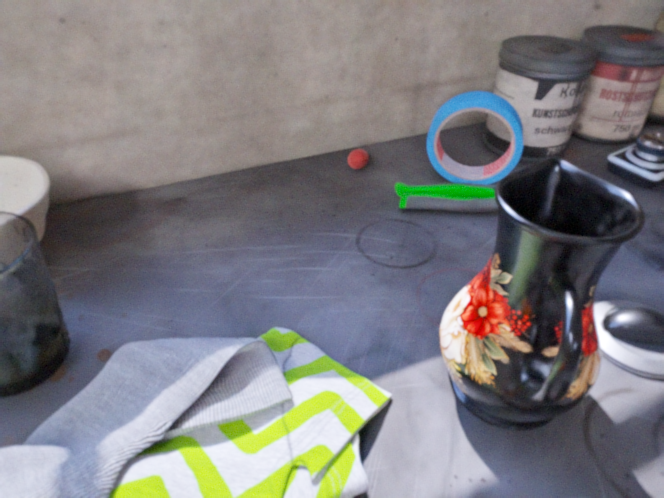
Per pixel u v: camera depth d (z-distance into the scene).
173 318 0.399
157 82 0.506
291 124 0.594
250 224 0.500
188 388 0.309
